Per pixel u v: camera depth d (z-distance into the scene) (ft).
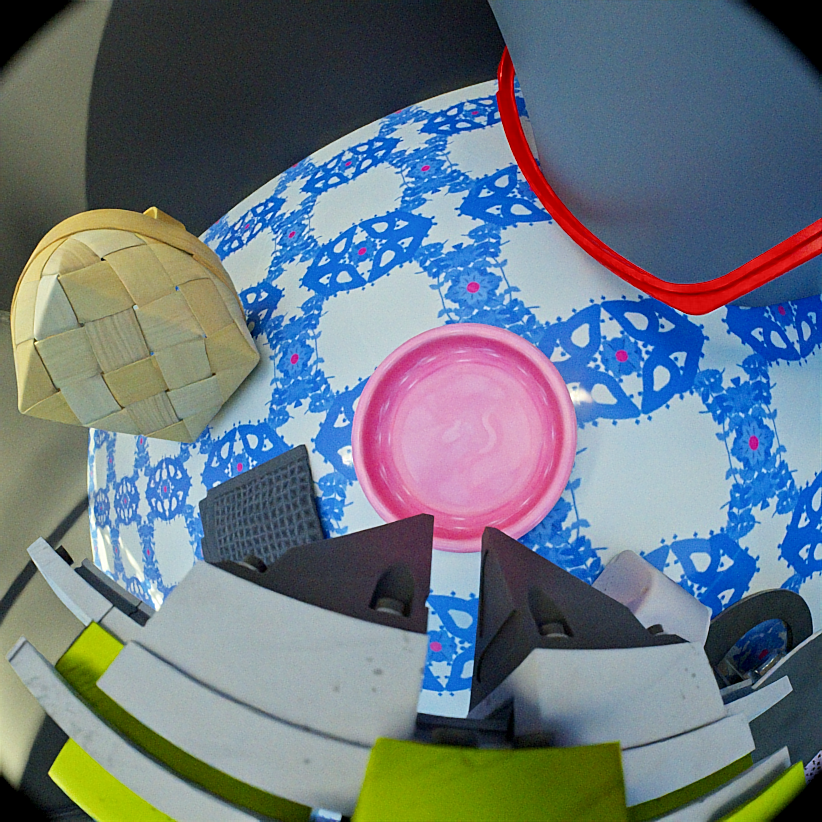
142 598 1.052
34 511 1.064
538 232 0.654
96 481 1.422
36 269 0.303
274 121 0.859
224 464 0.899
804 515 0.321
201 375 0.716
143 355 0.559
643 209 0.396
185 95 0.591
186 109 0.650
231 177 1.050
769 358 0.408
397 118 0.926
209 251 0.688
